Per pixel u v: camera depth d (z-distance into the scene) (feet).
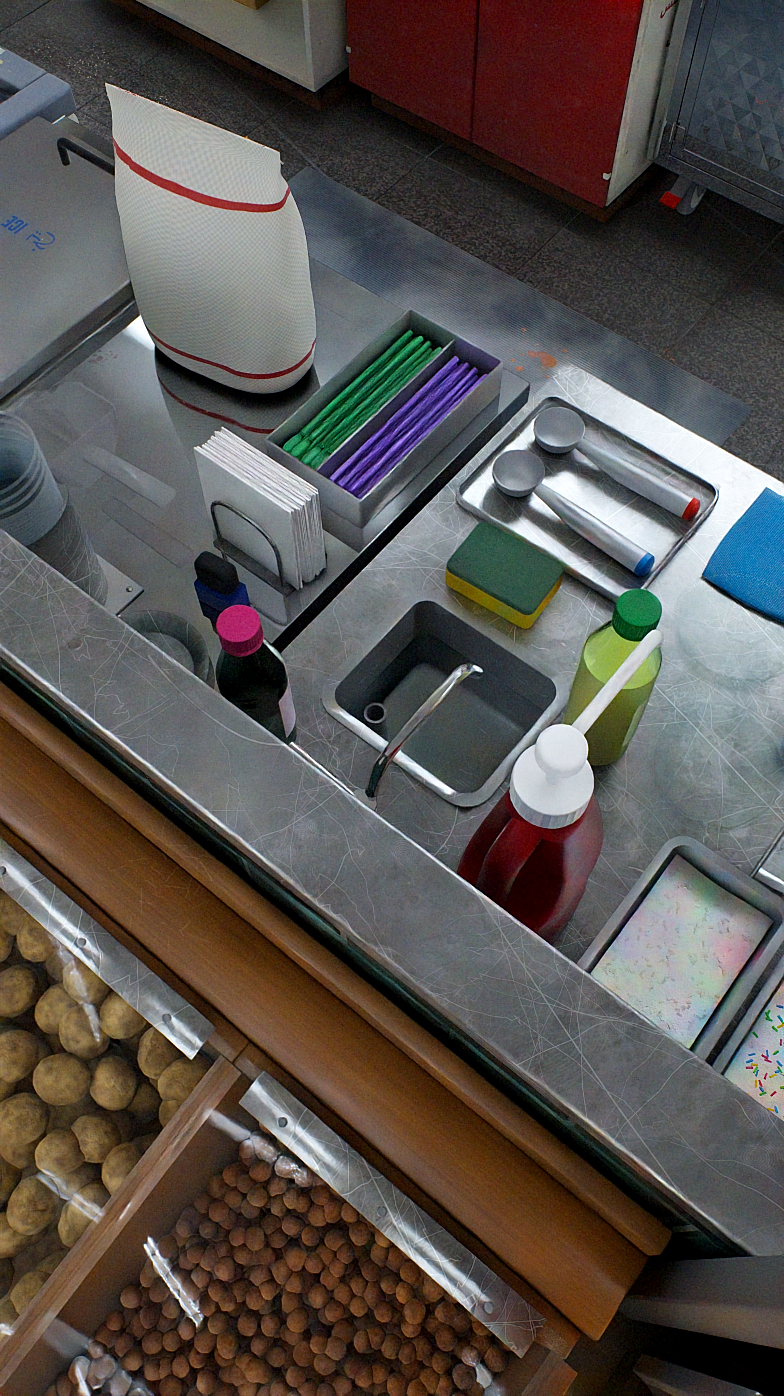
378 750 3.160
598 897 2.963
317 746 3.181
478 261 8.207
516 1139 1.904
